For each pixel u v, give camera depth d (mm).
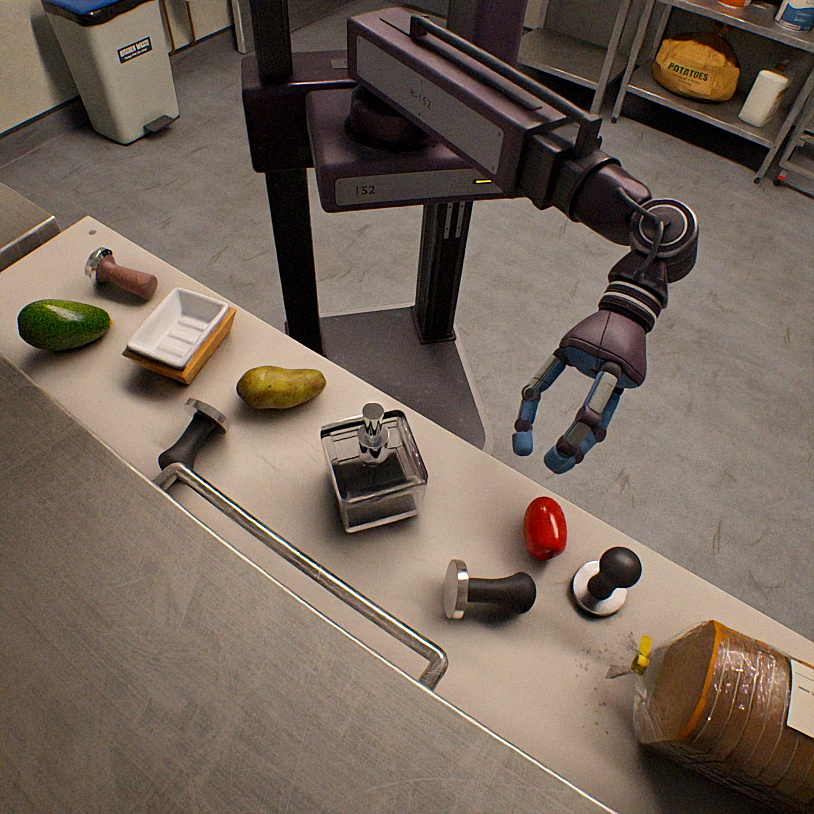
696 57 2544
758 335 2086
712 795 495
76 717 407
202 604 468
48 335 700
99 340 769
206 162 2508
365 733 419
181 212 2294
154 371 735
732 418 1852
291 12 3276
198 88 2912
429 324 1575
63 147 2549
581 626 587
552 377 600
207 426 662
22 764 386
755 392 1923
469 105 678
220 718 417
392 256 2200
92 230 901
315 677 441
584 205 620
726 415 1858
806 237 2478
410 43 746
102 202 2315
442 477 682
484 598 568
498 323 2031
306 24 3457
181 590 474
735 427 1832
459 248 1380
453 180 890
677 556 1561
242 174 2464
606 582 555
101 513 508
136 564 483
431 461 693
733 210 2550
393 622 507
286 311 1424
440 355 1603
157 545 495
